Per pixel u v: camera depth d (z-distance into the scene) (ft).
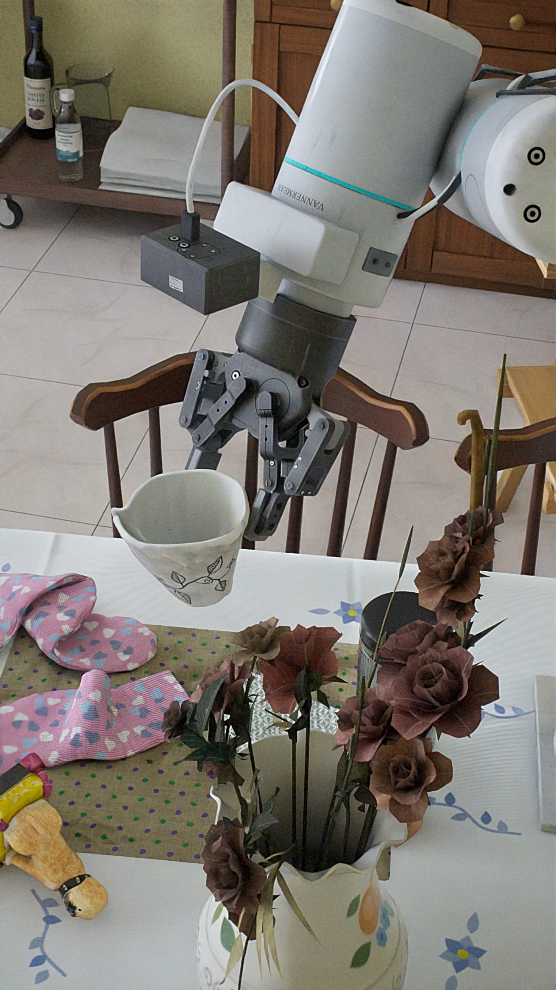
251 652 3.410
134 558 5.249
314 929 3.451
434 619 4.361
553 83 10.865
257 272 3.263
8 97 13.471
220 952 3.588
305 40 11.058
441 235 11.700
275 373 3.581
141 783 4.451
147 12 12.766
